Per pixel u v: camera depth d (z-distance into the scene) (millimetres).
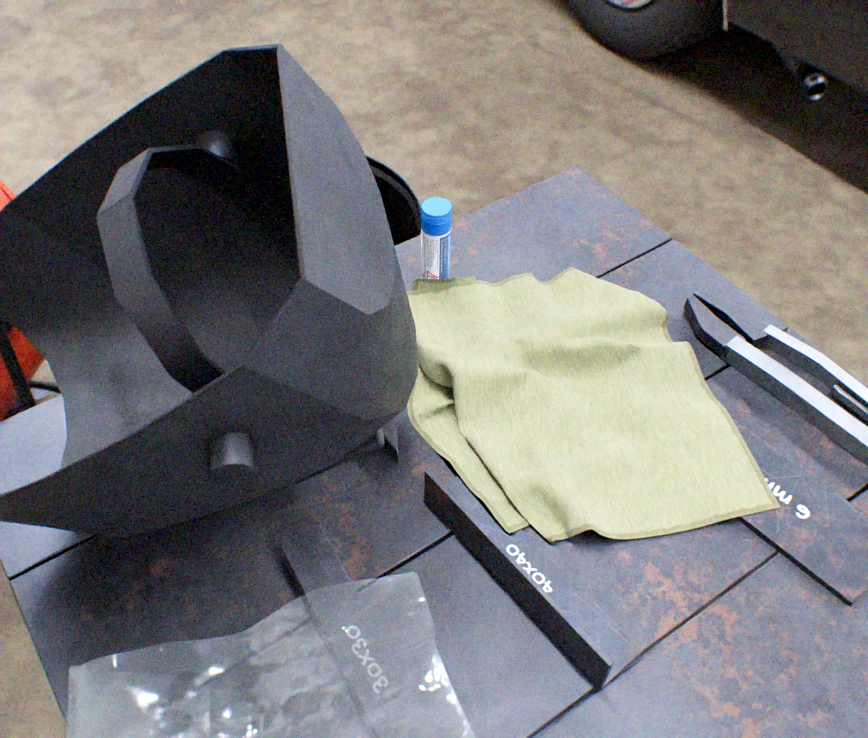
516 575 565
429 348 687
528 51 2683
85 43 2707
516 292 769
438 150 2344
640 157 2326
